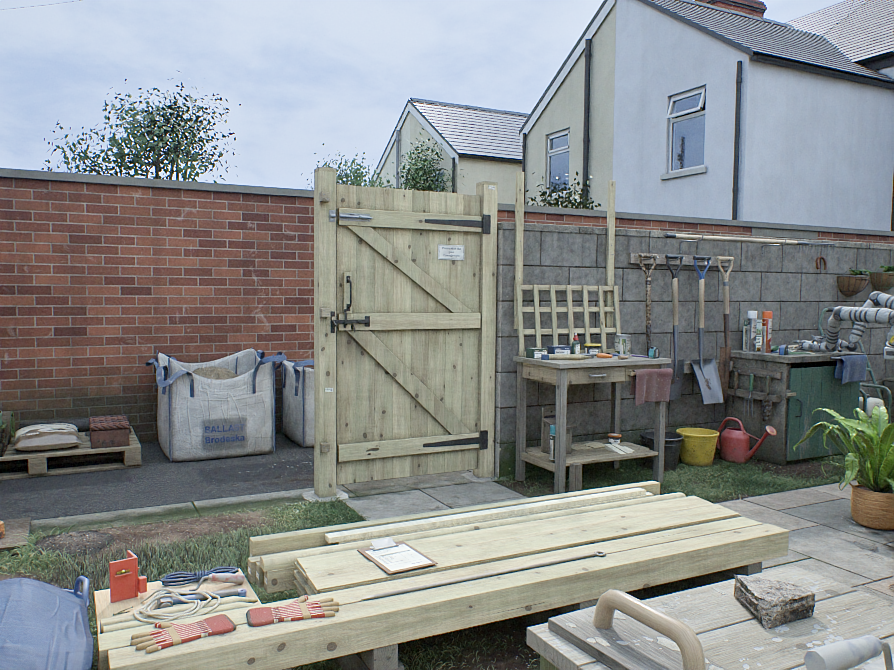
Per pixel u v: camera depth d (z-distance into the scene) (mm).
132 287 5612
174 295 5751
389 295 4377
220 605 2252
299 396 5584
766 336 5281
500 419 4691
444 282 4537
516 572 2422
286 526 3713
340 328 4223
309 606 2122
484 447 4698
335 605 2146
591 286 4906
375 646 2106
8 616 1786
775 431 4997
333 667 2351
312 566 2435
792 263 5830
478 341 4688
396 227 4343
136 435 5685
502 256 4628
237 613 2097
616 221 7661
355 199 4248
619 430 4995
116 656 1847
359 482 4604
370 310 4329
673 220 7979
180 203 5732
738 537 2789
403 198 4382
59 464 4987
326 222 4150
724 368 5406
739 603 1177
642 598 2899
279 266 6107
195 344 5843
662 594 2909
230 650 1920
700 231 8198
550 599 2376
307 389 5526
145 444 5647
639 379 4434
